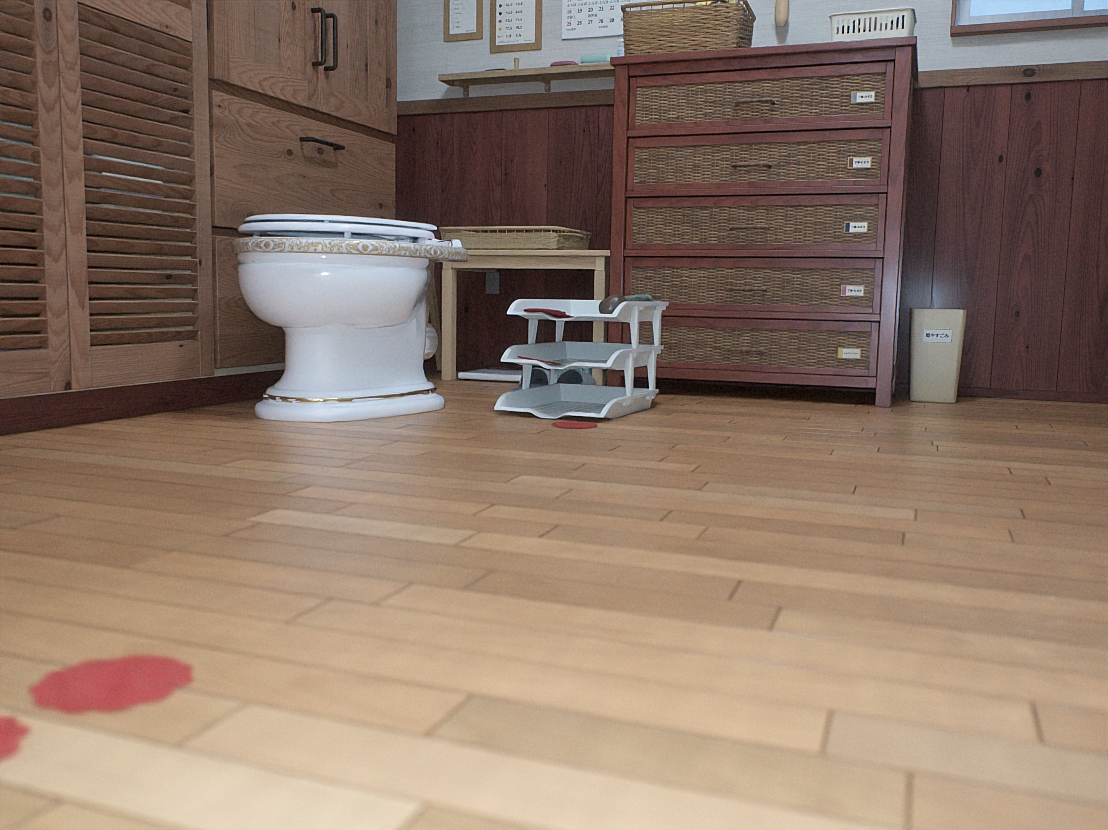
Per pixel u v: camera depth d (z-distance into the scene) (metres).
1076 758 0.631
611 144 3.363
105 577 0.983
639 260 2.909
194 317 2.293
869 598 0.962
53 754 0.610
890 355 2.673
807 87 2.699
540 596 0.949
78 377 1.986
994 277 2.986
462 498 1.394
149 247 2.155
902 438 2.093
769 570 1.055
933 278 3.047
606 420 2.300
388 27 3.012
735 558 1.102
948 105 2.981
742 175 2.781
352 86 2.860
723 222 2.818
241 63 2.392
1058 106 2.878
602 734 0.653
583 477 1.573
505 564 1.059
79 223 1.965
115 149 2.046
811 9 3.098
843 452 1.884
